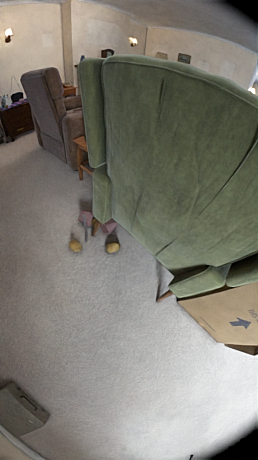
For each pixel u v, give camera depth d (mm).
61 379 595
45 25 916
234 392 336
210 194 283
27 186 1405
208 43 991
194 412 345
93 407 481
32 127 2043
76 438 305
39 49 1287
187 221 406
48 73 671
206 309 614
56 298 882
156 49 1934
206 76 129
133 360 667
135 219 694
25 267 984
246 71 891
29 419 328
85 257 1034
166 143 293
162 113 248
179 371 584
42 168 1554
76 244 1013
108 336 759
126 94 276
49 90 800
